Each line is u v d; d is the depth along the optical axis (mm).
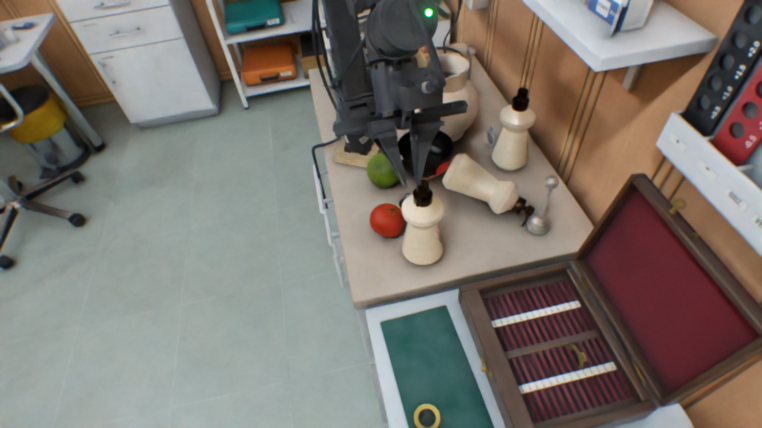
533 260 759
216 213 2014
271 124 2427
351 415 1392
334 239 1261
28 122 2032
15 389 1524
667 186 619
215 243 1897
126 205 2092
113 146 2405
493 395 636
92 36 2015
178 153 2321
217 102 2544
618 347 625
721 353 496
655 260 578
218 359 1547
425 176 866
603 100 721
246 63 2492
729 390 579
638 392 584
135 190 2157
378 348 697
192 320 1657
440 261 772
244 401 1444
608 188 758
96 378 1532
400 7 428
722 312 491
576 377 617
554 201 843
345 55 772
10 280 1845
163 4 1981
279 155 2249
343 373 1483
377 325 723
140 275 1813
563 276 725
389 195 885
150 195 2125
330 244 1087
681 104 564
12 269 1884
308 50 2474
